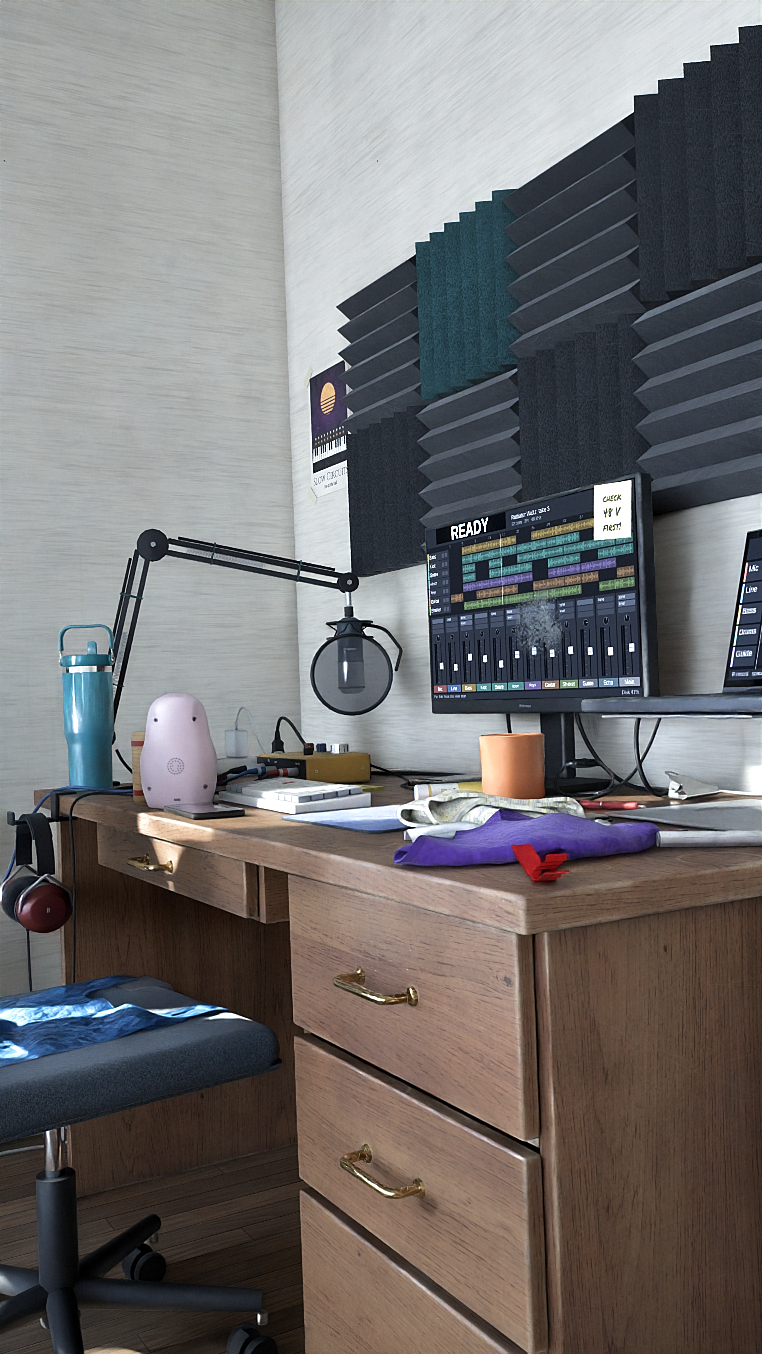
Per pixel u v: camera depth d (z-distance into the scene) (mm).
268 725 2792
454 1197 1002
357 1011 1144
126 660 2227
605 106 1842
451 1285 1010
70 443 2577
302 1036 1265
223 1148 2298
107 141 2638
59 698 2550
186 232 2725
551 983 915
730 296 1588
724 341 1607
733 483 1592
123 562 2629
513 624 1822
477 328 2107
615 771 1863
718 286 1597
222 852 1390
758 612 1481
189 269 2726
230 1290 1591
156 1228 1828
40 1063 1422
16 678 2506
